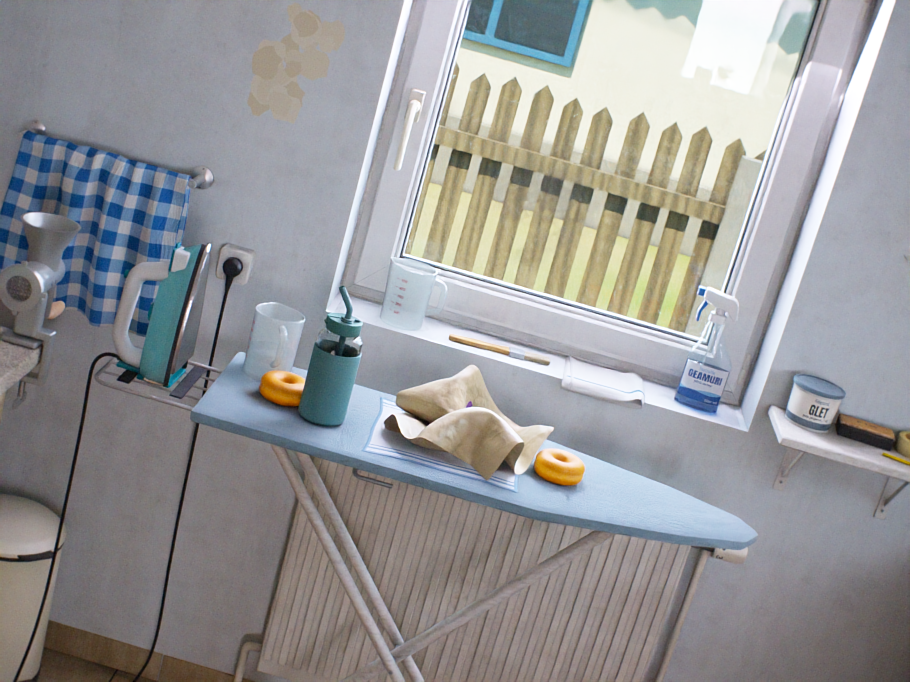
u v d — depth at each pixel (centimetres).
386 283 306.1
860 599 301.0
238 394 259.0
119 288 288.7
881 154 275.1
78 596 318.3
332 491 295.8
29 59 285.7
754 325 301.1
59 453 309.0
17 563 288.6
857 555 298.3
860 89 276.0
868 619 302.1
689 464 296.2
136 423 305.4
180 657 320.1
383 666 276.2
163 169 282.0
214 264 294.0
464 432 254.8
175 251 255.3
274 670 308.7
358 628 303.6
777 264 299.2
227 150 287.1
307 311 294.9
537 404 295.7
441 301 306.1
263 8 278.6
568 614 298.5
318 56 280.2
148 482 308.9
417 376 296.5
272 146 286.1
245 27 280.0
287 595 303.4
